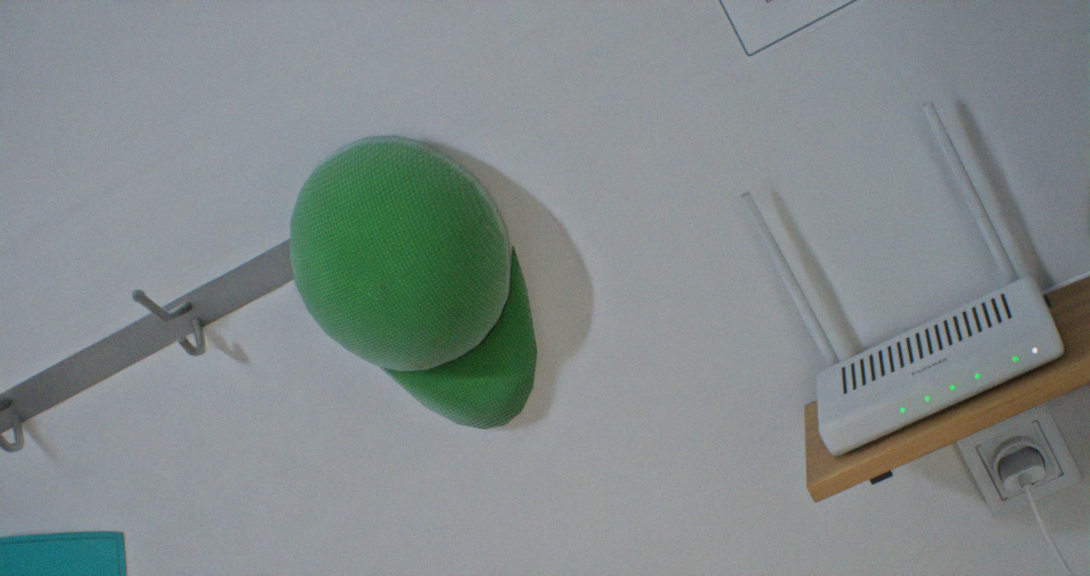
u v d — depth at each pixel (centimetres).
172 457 156.9
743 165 140.7
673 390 148.8
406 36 140.0
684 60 138.1
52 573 160.4
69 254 150.6
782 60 137.2
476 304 139.2
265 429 154.7
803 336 145.6
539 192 143.6
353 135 143.6
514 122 141.6
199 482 157.5
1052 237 140.0
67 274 151.3
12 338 154.3
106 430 156.6
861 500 150.6
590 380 149.3
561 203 143.7
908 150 138.7
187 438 156.0
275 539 158.8
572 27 138.1
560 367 149.2
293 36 141.1
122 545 160.8
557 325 147.8
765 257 143.4
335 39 140.7
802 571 153.8
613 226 143.9
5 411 156.9
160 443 156.5
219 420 154.9
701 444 150.3
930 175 139.2
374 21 139.8
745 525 152.8
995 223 140.1
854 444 132.8
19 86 145.4
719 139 140.1
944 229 140.8
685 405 149.2
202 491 157.8
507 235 142.7
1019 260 141.0
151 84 144.0
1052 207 139.1
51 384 155.3
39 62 144.4
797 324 145.2
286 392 153.1
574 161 142.2
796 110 138.5
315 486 156.3
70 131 146.3
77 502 159.8
